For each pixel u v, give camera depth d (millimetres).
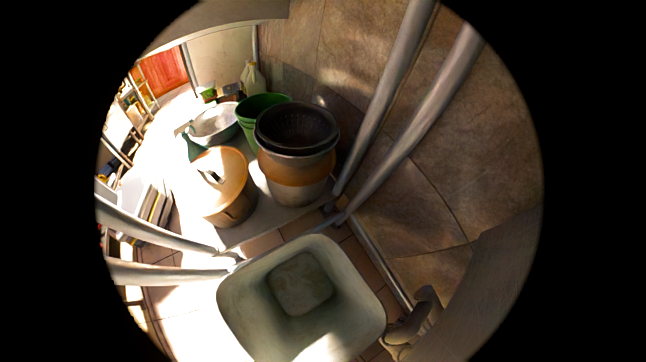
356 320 258
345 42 252
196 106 1137
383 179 310
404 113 246
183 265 475
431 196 267
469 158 163
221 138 550
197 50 501
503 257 54
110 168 542
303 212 519
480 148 137
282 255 336
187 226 577
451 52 76
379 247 541
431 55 129
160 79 1113
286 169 371
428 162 246
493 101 85
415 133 189
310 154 306
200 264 505
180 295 392
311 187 395
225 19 175
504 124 83
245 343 144
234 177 355
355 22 189
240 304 231
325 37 287
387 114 284
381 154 358
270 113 334
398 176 336
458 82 95
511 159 90
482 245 94
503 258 53
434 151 224
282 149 279
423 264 343
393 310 518
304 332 311
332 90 401
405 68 152
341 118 433
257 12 203
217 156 381
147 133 868
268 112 326
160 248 470
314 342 241
